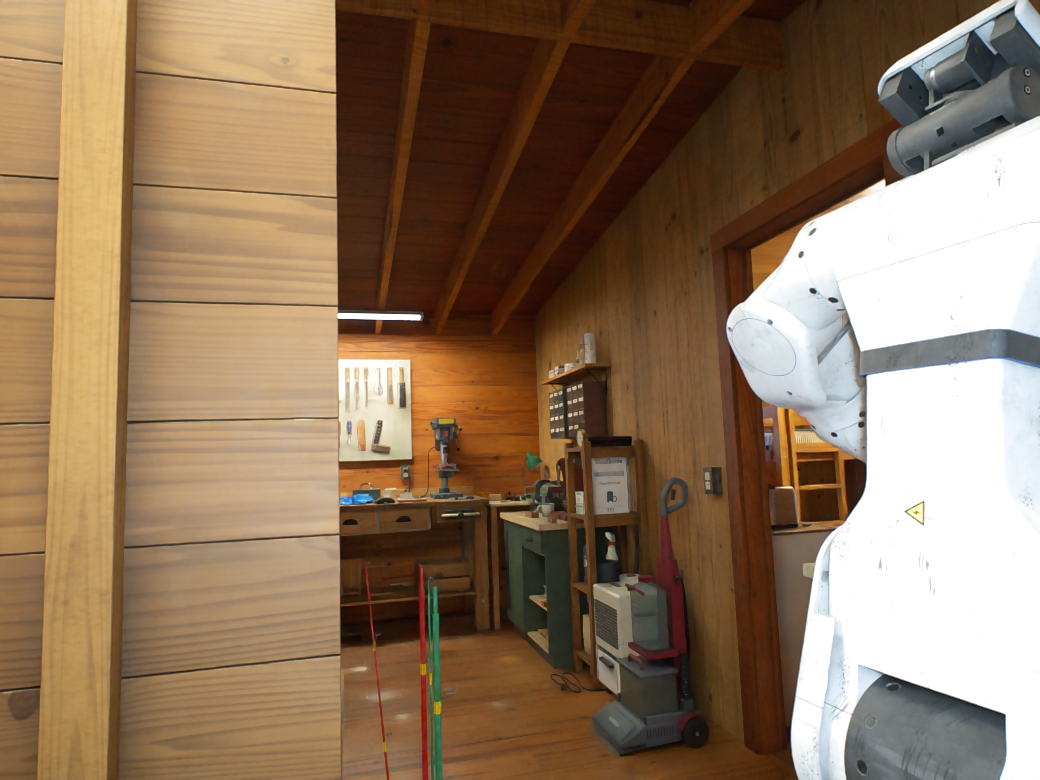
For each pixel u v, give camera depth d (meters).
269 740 0.752
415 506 4.437
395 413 5.048
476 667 3.683
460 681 3.458
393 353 5.126
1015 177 0.463
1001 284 0.464
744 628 2.576
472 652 3.974
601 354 4.039
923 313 0.518
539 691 3.269
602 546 3.744
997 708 0.432
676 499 3.136
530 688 3.316
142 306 0.765
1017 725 0.406
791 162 2.309
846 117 2.054
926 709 0.486
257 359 0.792
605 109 2.796
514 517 4.162
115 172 0.736
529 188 3.405
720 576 2.771
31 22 0.767
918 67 0.606
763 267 4.206
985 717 0.457
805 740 0.543
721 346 2.716
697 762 2.459
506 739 2.721
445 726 2.878
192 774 0.728
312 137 0.837
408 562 4.988
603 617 3.138
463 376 5.252
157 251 0.776
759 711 2.517
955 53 0.565
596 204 3.622
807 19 2.223
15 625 0.700
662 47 2.219
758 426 2.636
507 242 4.026
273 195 0.817
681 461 3.086
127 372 0.748
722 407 2.713
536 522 3.760
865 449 0.790
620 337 3.757
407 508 4.895
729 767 2.412
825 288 0.642
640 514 3.421
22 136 0.752
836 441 0.799
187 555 0.750
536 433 5.359
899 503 0.518
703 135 2.871
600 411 3.952
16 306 0.732
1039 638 0.414
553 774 2.406
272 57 0.835
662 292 3.256
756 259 4.067
